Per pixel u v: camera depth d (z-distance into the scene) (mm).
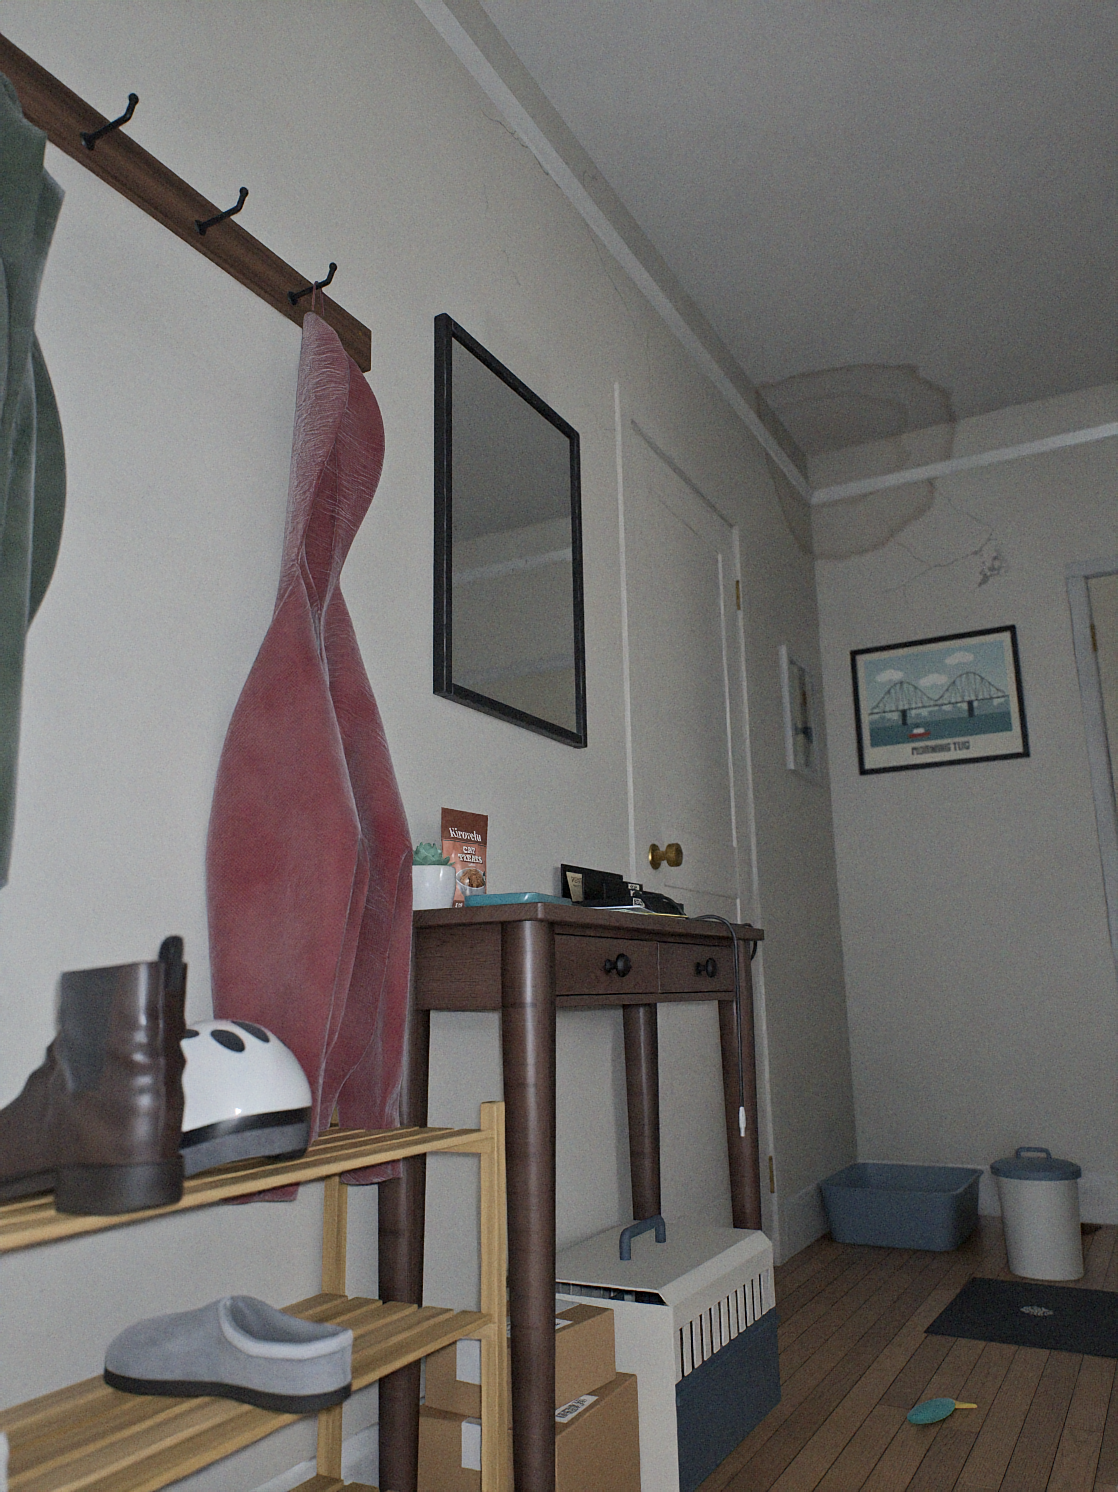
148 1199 852
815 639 3997
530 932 1459
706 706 2954
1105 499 3679
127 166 1347
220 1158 994
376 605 1709
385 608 1728
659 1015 2438
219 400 1462
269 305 1574
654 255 2992
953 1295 2576
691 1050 2590
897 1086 3655
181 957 909
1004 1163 2794
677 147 2654
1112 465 3688
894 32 2354
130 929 1237
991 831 3659
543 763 2114
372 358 1779
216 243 1467
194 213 1438
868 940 3781
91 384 1282
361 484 1551
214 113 1522
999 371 3650
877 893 3795
